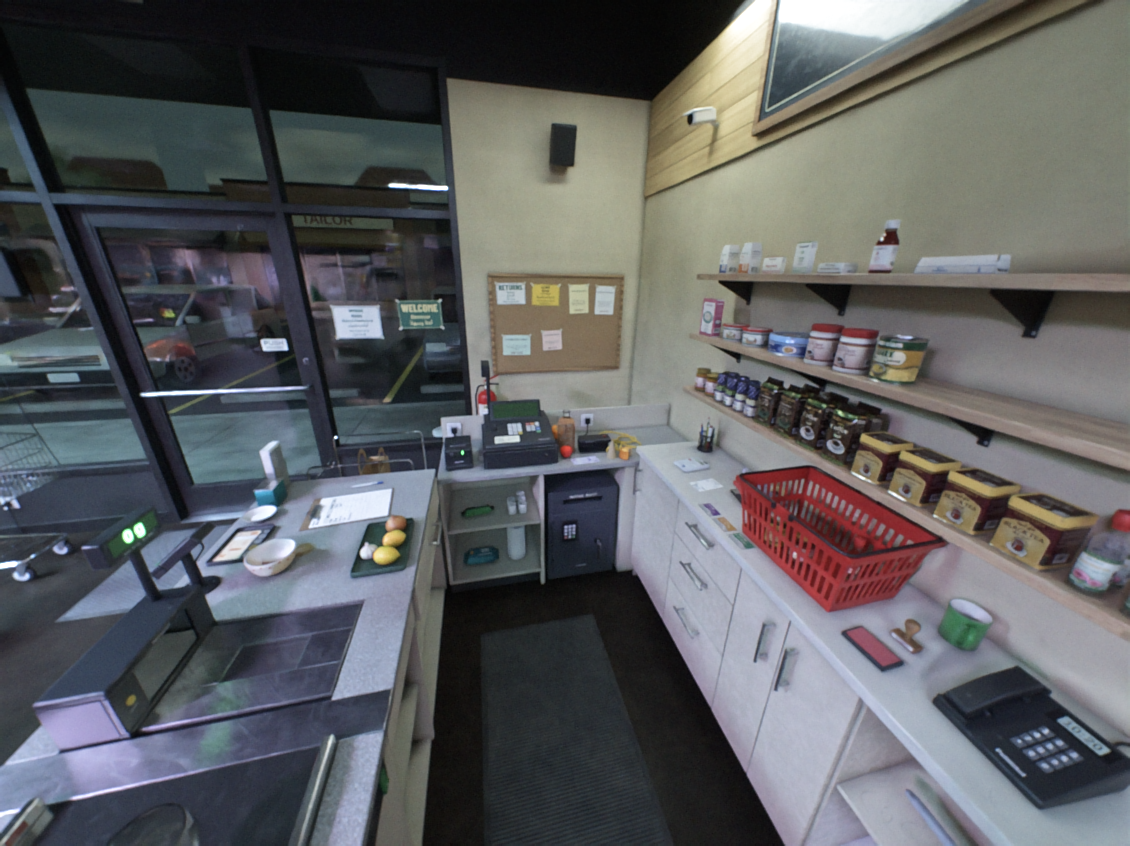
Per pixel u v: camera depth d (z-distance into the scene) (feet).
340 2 6.973
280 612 3.675
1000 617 3.249
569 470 6.901
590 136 8.563
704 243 7.025
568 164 8.206
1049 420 2.578
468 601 7.318
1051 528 2.452
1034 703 2.620
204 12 6.651
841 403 4.111
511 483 8.479
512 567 7.629
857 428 3.751
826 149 4.529
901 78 3.664
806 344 4.408
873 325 4.128
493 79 7.839
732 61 5.919
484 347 9.648
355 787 2.420
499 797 4.571
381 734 2.699
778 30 4.949
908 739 2.618
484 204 8.570
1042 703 2.609
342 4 6.987
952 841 2.911
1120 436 2.327
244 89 9.886
